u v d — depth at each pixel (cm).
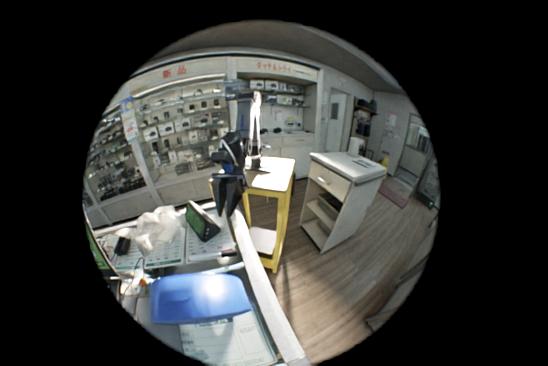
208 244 35.4
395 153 241.3
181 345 11.4
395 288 67.2
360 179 70.7
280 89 168.3
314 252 123.8
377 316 45.1
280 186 57.2
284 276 105.3
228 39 92.8
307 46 109.4
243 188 38.1
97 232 31.1
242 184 36.6
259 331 16.9
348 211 87.9
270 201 199.6
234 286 15.2
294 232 148.6
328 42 84.4
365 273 92.8
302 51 128.7
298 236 143.3
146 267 26.2
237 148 35.0
